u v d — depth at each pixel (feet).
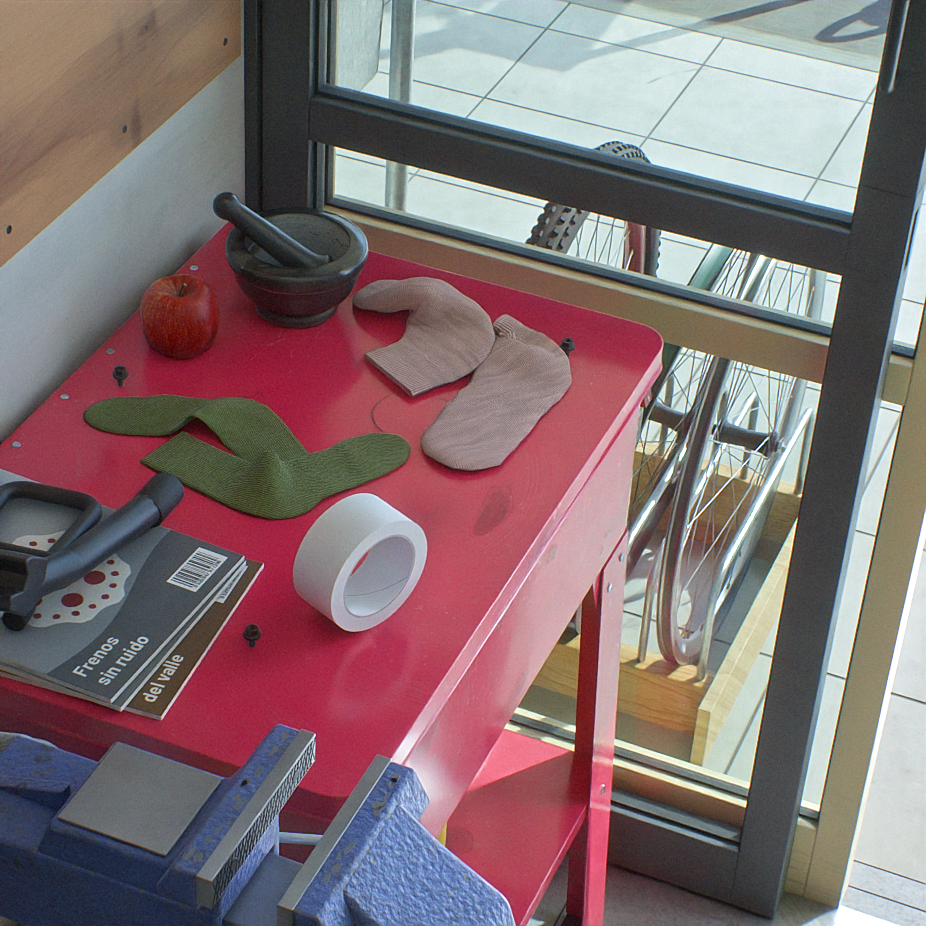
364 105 8.122
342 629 6.518
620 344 7.707
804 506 8.275
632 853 9.597
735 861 9.388
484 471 7.125
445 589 6.676
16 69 6.618
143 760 5.304
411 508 6.964
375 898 4.940
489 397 7.380
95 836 5.130
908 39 7.148
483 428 7.241
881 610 8.627
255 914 5.172
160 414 7.244
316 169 8.356
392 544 6.555
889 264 7.602
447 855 5.118
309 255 7.644
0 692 6.292
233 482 6.992
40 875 5.254
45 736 6.439
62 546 6.544
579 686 8.742
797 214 7.680
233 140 8.246
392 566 6.569
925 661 10.811
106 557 6.488
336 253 7.762
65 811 5.168
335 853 4.959
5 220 6.797
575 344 7.694
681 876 9.558
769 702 8.849
